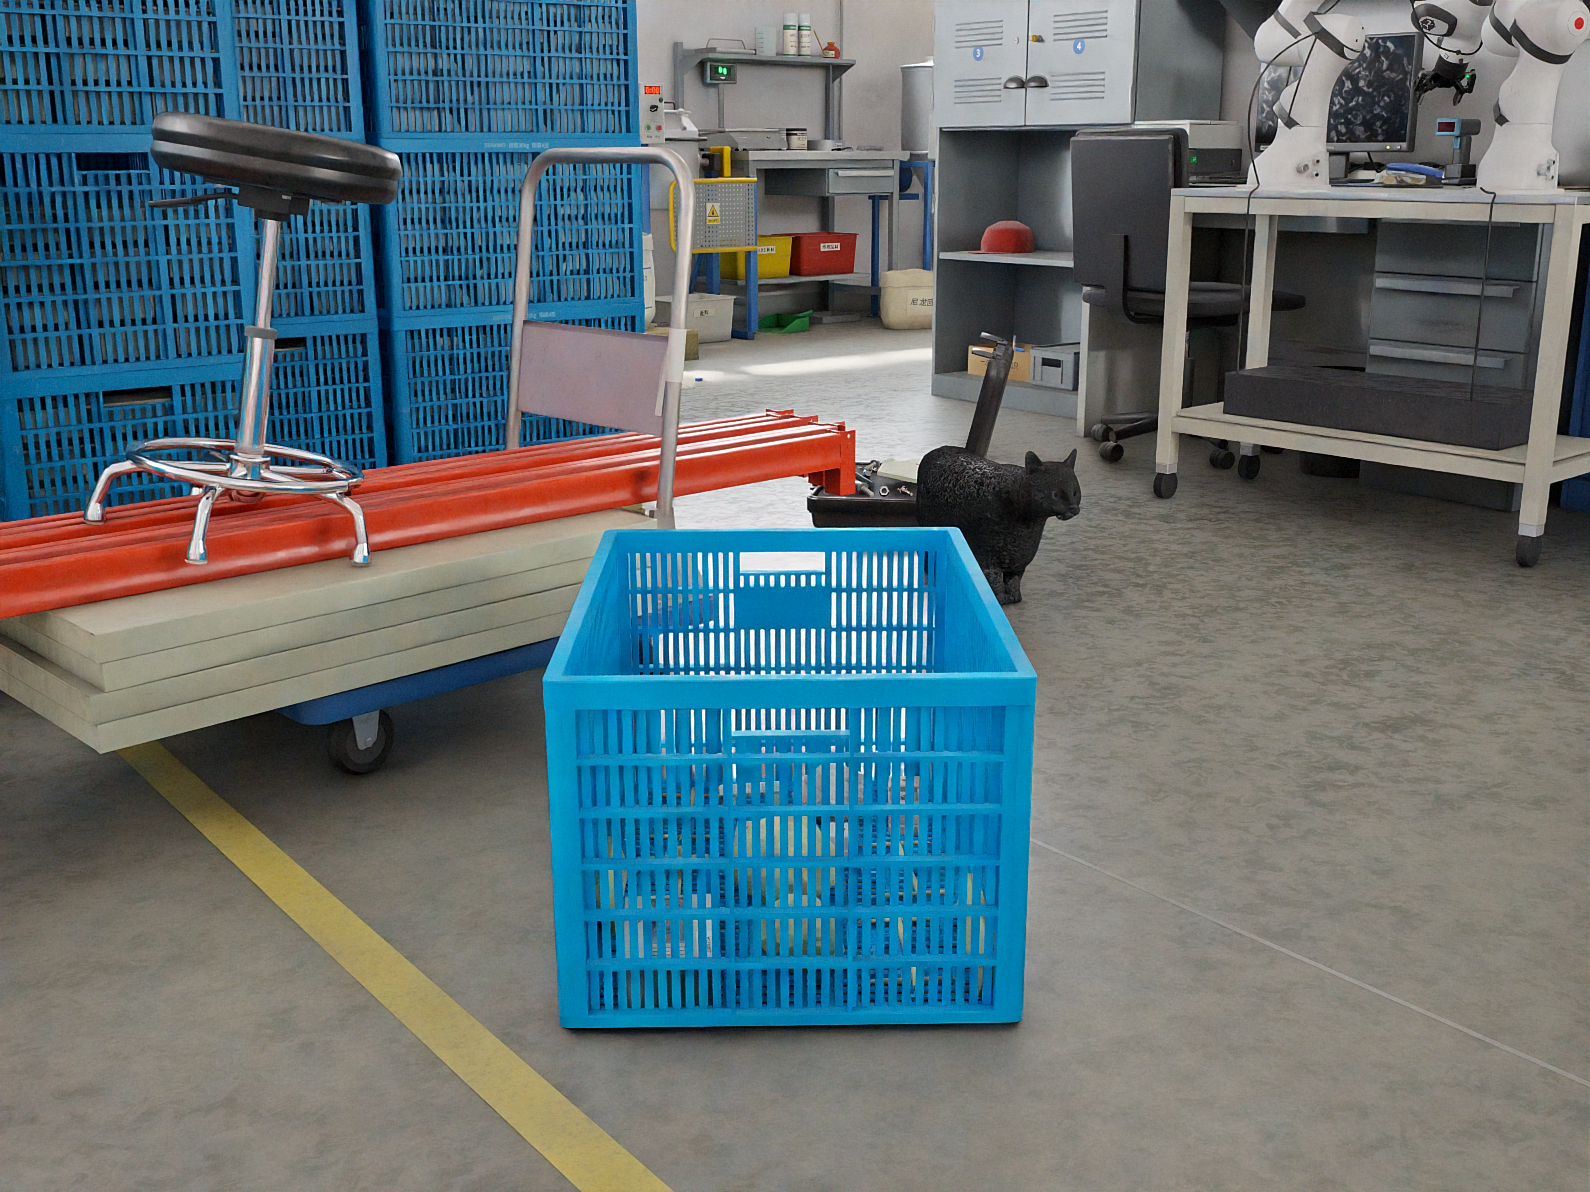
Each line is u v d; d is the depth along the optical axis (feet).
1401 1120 4.665
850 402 18.289
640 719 4.883
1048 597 10.211
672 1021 5.113
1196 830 6.683
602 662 6.097
